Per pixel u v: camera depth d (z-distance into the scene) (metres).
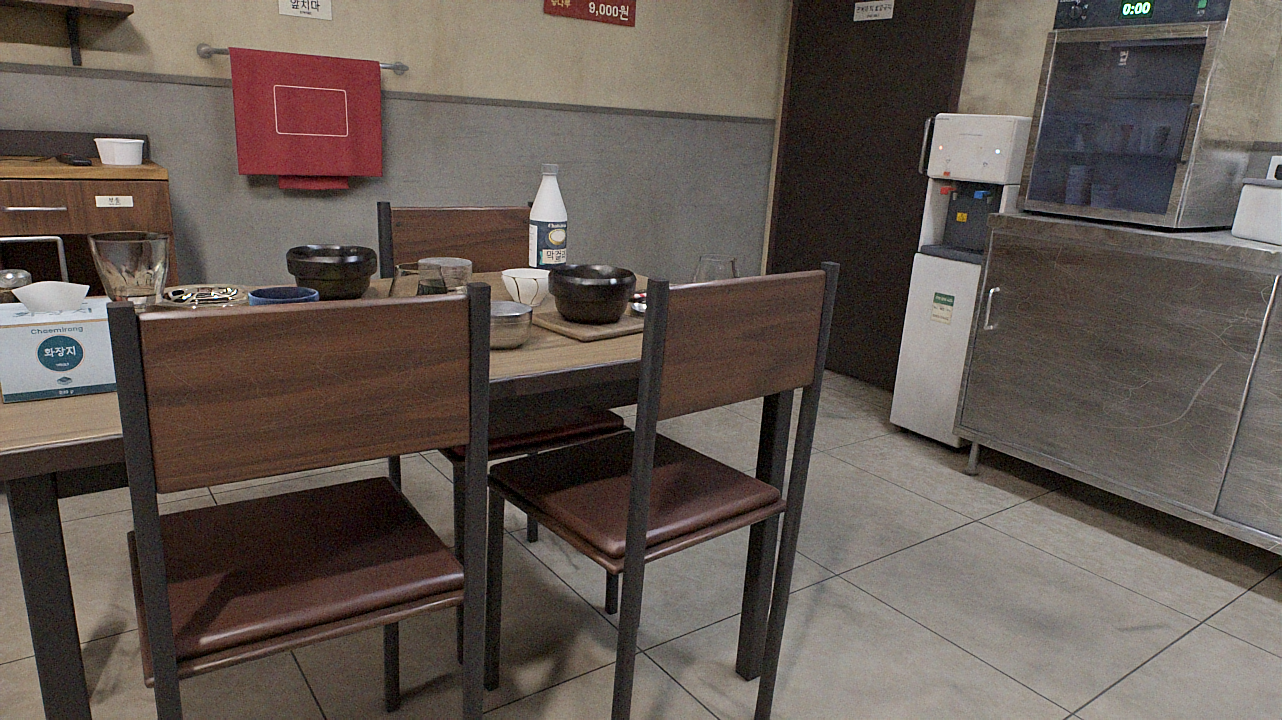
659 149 3.599
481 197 3.174
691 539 1.288
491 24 3.023
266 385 0.853
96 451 0.827
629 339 1.318
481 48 3.024
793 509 1.394
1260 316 2.019
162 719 0.897
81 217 2.124
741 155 3.880
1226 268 2.064
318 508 1.261
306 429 0.888
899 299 3.502
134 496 0.814
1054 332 2.435
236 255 2.723
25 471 0.796
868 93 3.500
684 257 3.840
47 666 0.884
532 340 1.277
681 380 1.125
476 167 3.130
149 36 2.434
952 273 2.827
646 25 3.402
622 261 3.640
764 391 1.246
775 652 1.485
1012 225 2.477
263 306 0.836
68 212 2.105
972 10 3.082
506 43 3.075
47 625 0.873
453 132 3.042
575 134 3.339
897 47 3.360
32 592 0.857
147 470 0.813
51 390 0.912
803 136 3.817
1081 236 2.319
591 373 1.172
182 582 1.047
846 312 3.741
